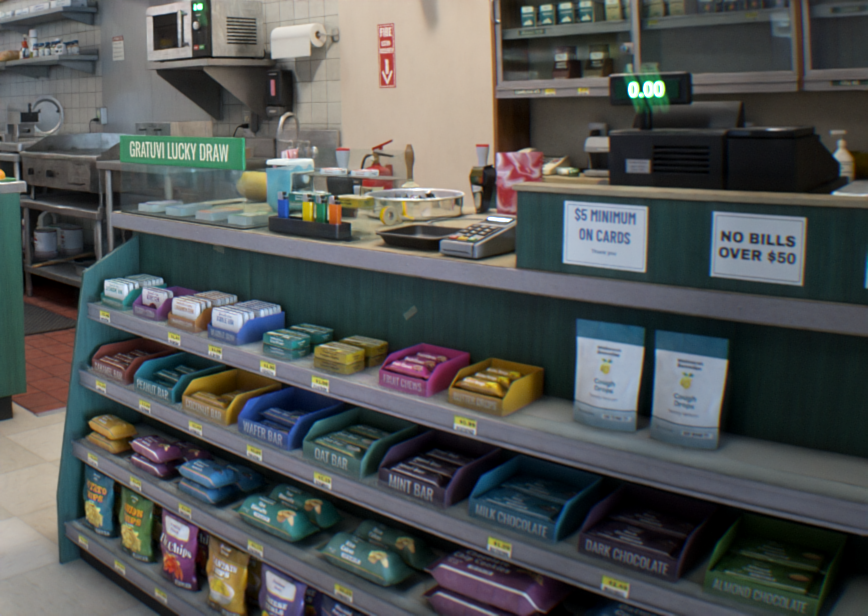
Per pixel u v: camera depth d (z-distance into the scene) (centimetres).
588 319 127.7
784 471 91.4
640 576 100.9
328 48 438.0
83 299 221.7
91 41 622.6
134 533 196.7
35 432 316.7
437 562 132.9
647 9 285.5
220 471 179.7
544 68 336.2
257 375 191.7
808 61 227.5
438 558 142.1
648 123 137.4
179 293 215.6
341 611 144.0
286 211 184.8
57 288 583.8
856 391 91.6
